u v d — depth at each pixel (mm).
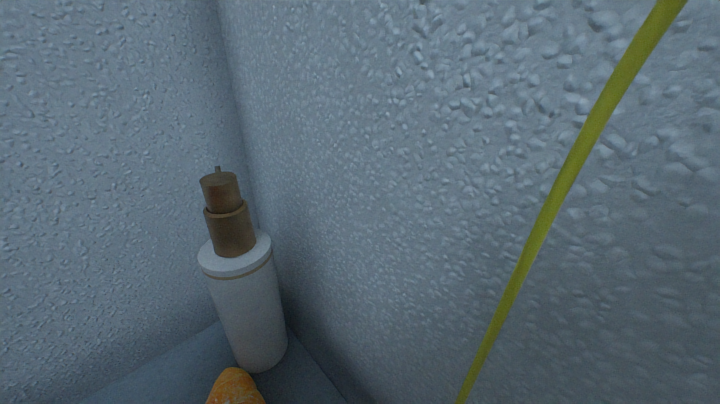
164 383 259
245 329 234
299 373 273
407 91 122
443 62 106
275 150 240
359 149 159
